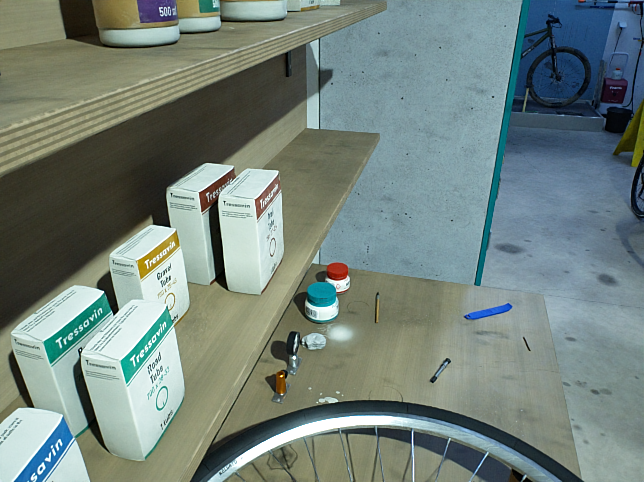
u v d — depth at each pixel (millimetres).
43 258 454
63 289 483
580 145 5333
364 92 1318
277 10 581
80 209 493
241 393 985
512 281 2988
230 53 364
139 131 570
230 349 498
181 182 564
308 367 1050
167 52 360
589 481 1807
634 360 2373
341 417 801
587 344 2478
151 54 351
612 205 3958
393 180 1409
